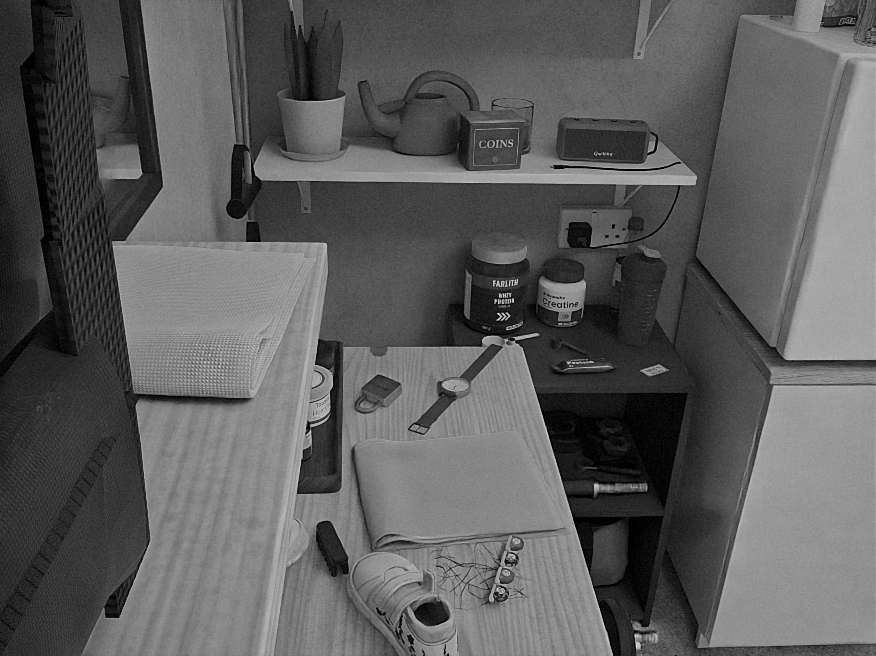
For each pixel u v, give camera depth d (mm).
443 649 680
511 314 1712
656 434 1769
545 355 1665
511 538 832
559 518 867
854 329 1397
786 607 1698
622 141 1556
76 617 156
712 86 1686
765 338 1486
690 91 1688
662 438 1731
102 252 174
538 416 1041
